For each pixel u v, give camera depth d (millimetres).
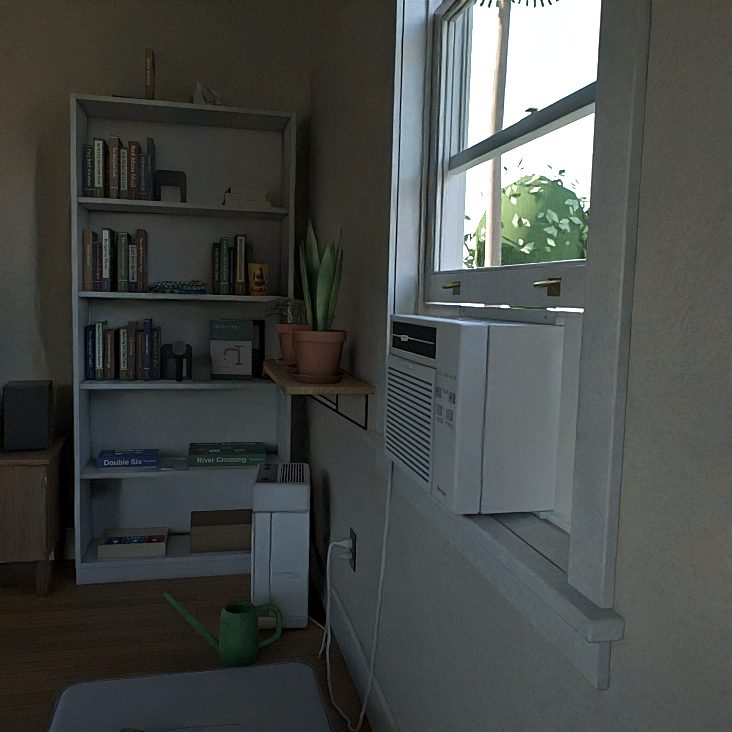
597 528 786
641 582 735
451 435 1070
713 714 632
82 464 2649
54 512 2603
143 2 2750
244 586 2664
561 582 853
